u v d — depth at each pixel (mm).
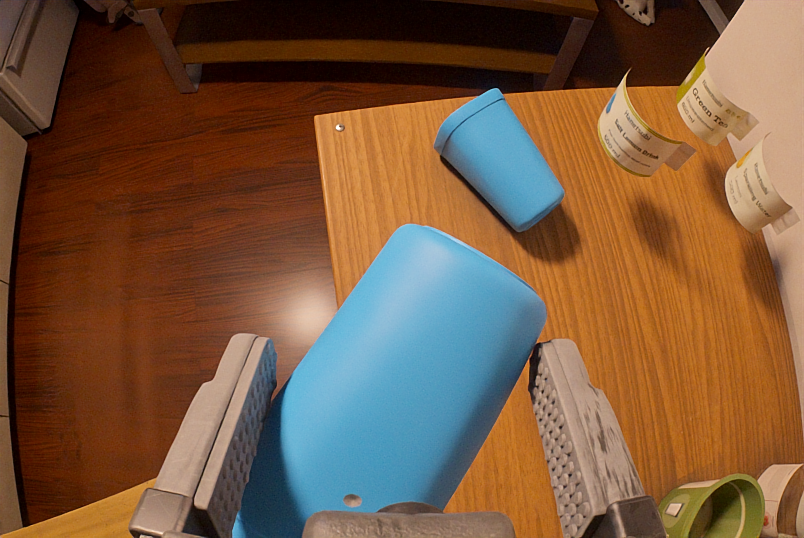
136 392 1187
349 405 111
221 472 87
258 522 107
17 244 1356
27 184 1436
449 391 111
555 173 409
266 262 1312
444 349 112
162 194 1397
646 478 309
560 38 1578
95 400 1177
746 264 369
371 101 1487
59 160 1463
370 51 1358
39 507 1048
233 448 95
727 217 388
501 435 333
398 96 1492
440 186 407
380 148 422
